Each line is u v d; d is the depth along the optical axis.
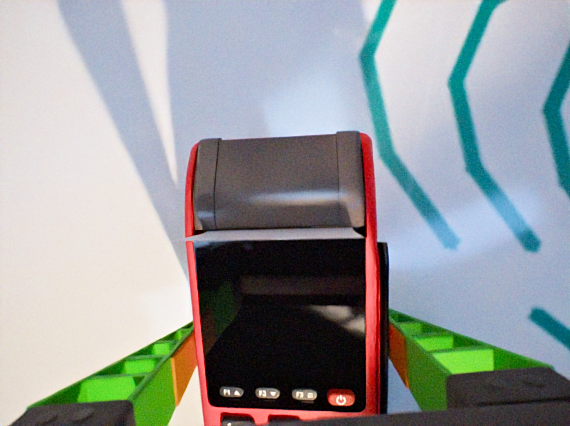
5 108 0.183
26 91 0.182
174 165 0.171
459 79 0.156
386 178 0.159
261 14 0.167
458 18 0.156
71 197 0.178
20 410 0.180
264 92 0.167
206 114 0.170
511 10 0.154
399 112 0.159
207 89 0.170
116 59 0.176
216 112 0.169
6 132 0.183
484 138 0.154
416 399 0.107
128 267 0.174
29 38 0.182
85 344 0.176
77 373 0.176
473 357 0.098
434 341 0.112
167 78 0.173
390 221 0.159
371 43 0.161
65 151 0.179
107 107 0.176
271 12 0.167
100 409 0.081
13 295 0.181
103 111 0.176
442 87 0.157
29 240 0.180
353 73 0.162
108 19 0.177
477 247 0.154
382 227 0.159
